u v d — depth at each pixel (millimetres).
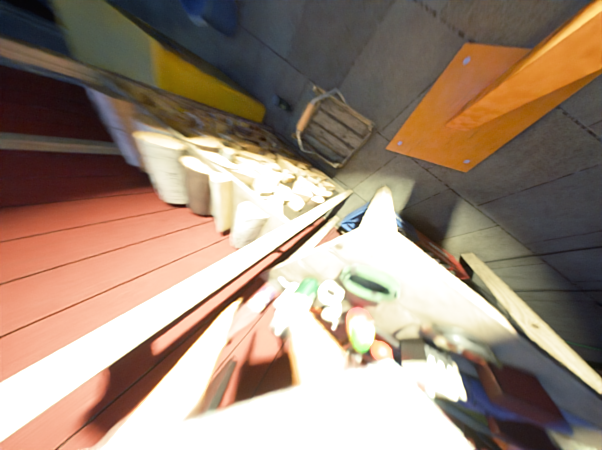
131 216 486
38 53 325
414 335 286
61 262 345
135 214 496
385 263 209
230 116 714
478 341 203
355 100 702
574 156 510
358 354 429
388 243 186
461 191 715
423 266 182
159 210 547
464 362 260
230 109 789
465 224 789
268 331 469
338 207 1127
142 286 389
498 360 202
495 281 649
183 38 923
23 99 560
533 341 189
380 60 591
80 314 312
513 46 448
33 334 272
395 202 898
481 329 197
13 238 333
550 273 739
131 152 529
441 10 470
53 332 283
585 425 207
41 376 104
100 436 244
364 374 535
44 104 591
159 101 467
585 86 433
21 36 814
